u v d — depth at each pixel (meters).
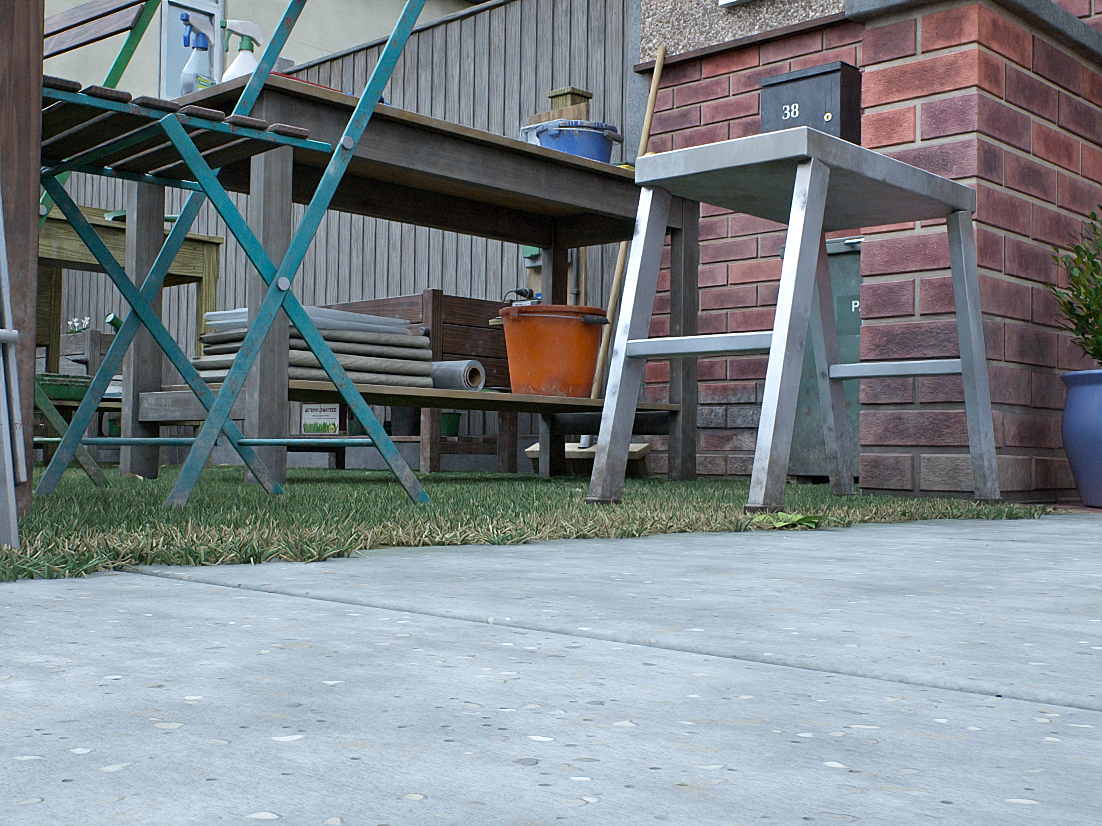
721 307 4.088
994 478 2.043
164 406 2.742
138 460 2.816
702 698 0.408
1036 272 2.309
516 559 0.947
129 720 0.363
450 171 2.849
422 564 0.893
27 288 1.211
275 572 0.818
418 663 0.468
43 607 0.620
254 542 0.894
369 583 0.757
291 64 5.864
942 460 2.167
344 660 0.473
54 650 0.488
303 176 3.146
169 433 6.399
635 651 0.504
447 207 3.487
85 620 0.575
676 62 4.214
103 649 0.492
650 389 4.274
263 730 0.352
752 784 0.301
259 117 2.505
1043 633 0.577
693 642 0.532
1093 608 0.681
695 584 0.778
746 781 0.303
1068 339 2.413
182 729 0.352
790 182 1.793
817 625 0.593
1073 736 0.359
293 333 2.685
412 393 2.760
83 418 1.756
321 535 1.093
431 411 4.138
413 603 0.658
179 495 1.430
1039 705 0.405
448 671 0.452
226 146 1.635
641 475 3.833
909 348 2.216
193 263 4.605
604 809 0.278
